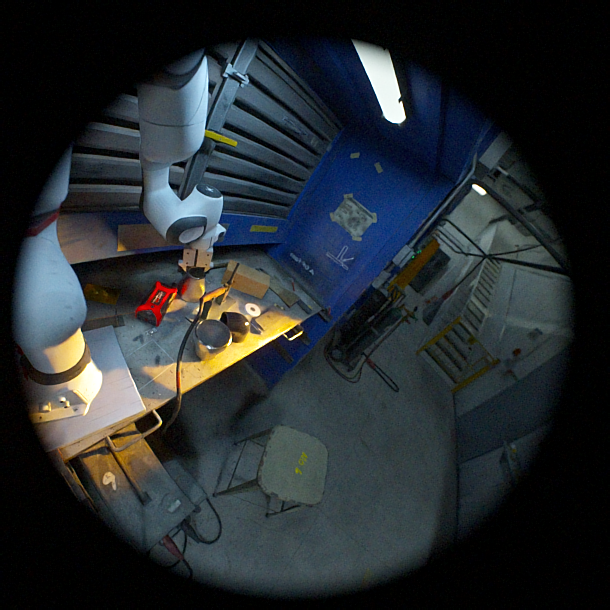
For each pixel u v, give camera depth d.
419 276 7.971
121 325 0.558
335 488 1.398
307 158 0.849
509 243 6.029
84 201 0.379
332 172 0.990
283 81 0.488
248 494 1.118
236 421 1.431
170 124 0.232
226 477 1.132
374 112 0.615
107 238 0.483
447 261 7.204
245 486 0.795
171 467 0.784
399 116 0.442
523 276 4.050
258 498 1.126
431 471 1.960
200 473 1.075
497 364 3.040
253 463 1.277
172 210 0.427
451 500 1.771
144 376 0.511
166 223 0.425
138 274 0.722
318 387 2.059
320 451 0.943
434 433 2.474
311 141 0.776
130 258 0.748
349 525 1.220
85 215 0.393
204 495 0.771
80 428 0.333
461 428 2.726
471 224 6.642
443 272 7.775
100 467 0.463
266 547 0.929
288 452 0.869
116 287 0.632
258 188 0.805
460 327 4.360
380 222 0.950
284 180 0.870
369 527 1.258
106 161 0.357
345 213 1.026
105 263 0.663
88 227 0.419
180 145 0.269
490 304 4.751
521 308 3.393
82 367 0.326
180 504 0.517
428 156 0.673
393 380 2.832
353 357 2.397
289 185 0.920
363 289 1.094
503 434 1.970
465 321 4.485
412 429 2.312
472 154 0.459
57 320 0.172
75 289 0.196
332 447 1.655
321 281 1.218
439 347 3.969
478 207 6.305
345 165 0.944
